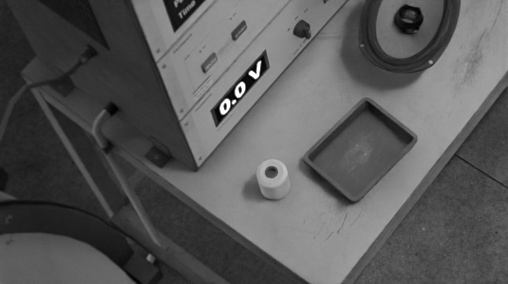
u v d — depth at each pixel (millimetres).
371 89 1843
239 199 1756
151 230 2143
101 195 2306
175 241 2548
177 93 1567
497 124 2666
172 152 1769
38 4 1607
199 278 1325
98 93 1789
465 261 2505
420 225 2550
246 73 1723
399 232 2543
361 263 1720
